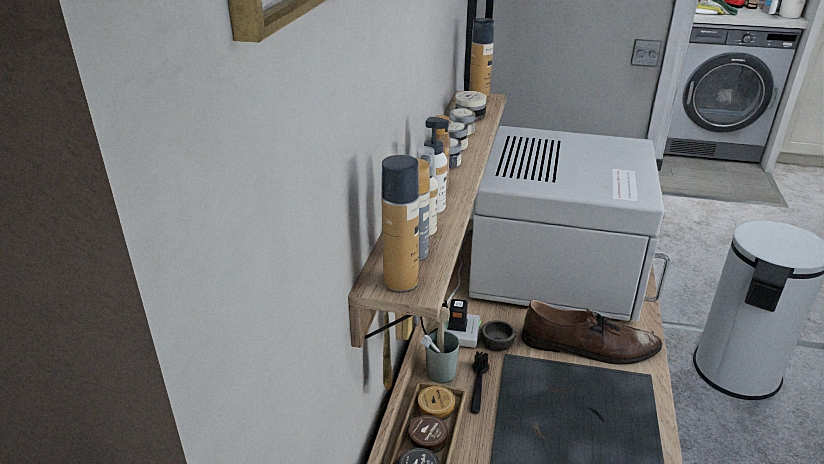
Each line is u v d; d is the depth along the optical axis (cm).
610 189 141.1
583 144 161.7
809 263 208.6
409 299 93.5
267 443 70.6
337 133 80.9
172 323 48.8
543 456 118.3
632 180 144.7
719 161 412.6
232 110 53.8
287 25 62.4
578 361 140.2
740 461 214.8
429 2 124.8
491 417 126.7
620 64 222.1
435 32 134.2
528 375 136.1
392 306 93.4
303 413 81.3
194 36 46.9
